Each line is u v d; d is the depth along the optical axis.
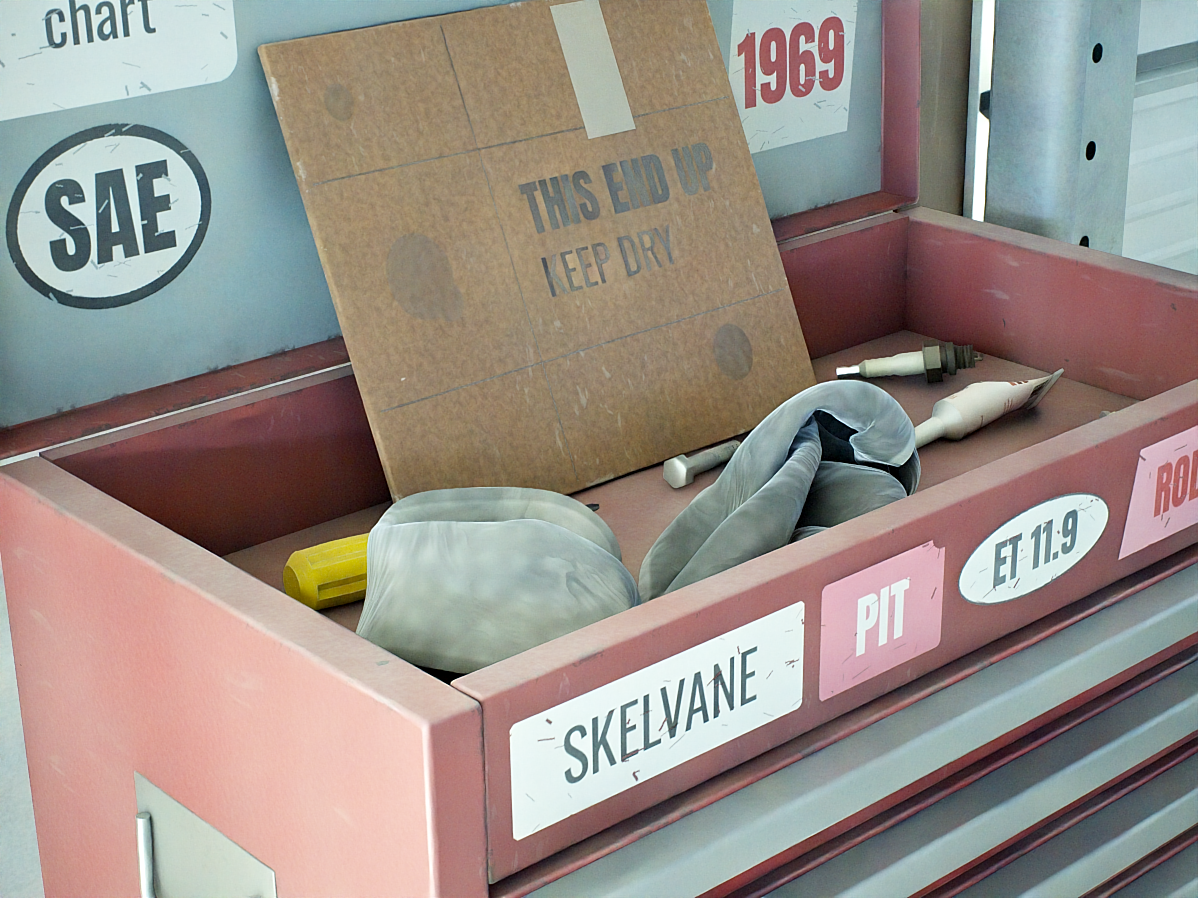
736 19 1.162
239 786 0.798
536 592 0.806
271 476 0.983
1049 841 0.962
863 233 1.213
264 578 0.954
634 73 1.093
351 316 0.973
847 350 1.228
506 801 0.725
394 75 1.005
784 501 0.905
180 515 0.955
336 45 0.987
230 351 0.998
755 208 1.130
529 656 0.732
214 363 0.993
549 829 0.743
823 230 1.323
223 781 0.807
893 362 1.174
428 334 0.996
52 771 0.928
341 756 0.735
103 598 0.845
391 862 0.728
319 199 0.971
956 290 1.223
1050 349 1.183
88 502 0.862
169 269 0.965
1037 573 0.902
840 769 0.817
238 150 0.975
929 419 1.090
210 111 0.961
